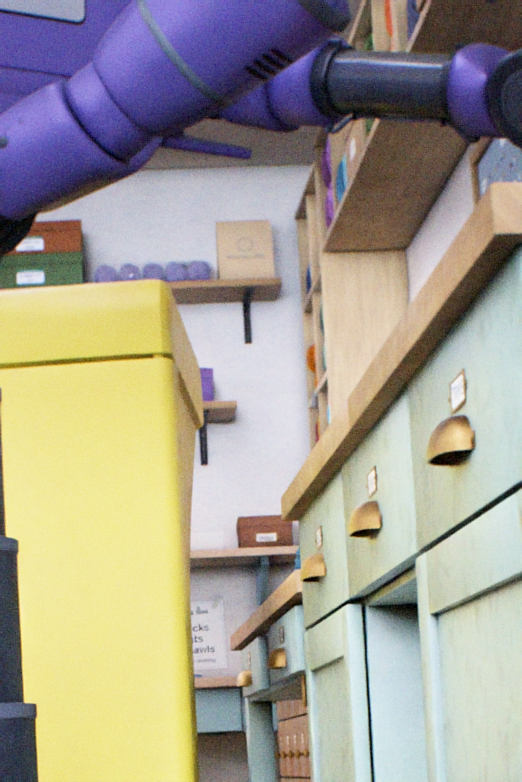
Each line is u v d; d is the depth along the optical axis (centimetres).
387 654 237.8
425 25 379.5
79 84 176.1
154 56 170.8
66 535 323.9
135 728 322.2
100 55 174.4
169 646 322.3
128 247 613.8
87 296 326.1
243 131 580.0
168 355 326.7
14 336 325.6
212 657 612.3
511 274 138.5
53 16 222.7
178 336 339.8
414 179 487.7
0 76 219.1
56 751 322.8
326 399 585.3
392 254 560.1
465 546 161.3
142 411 323.9
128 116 175.0
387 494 202.9
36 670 323.5
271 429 615.1
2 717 219.4
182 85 171.7
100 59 174.4
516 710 148.8
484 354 149.8
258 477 614.5
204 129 576.1
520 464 139.7
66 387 324.8
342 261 559.2
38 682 323.4
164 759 321.7
